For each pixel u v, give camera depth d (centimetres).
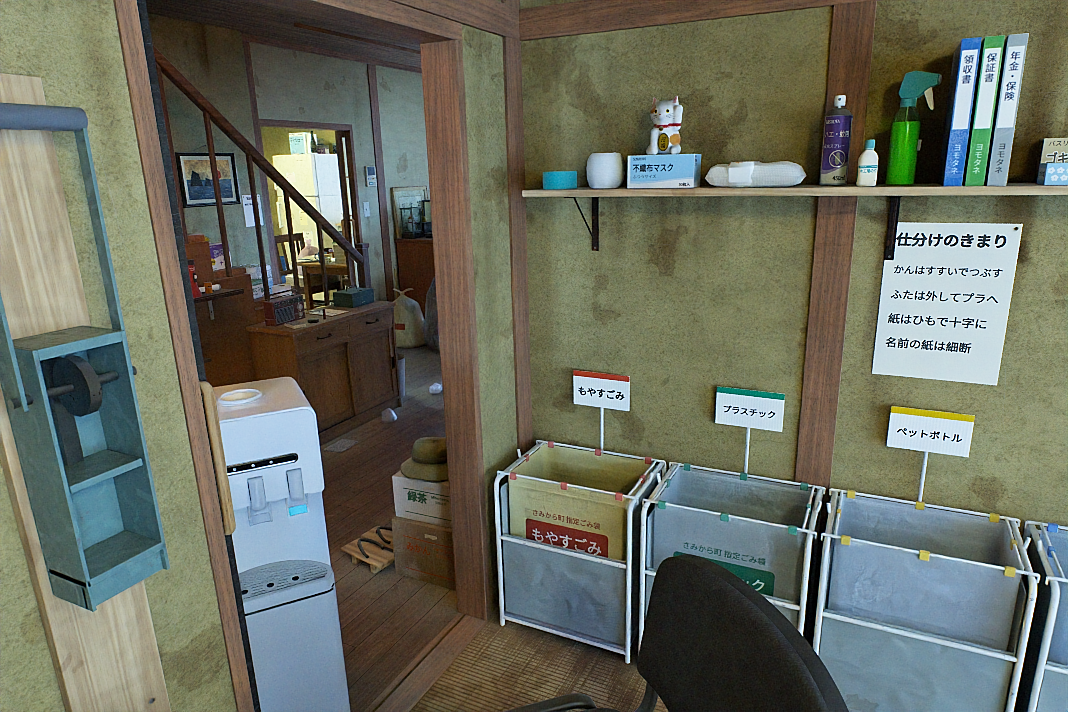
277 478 166.4
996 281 175.0
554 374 239.8
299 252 689.0
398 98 609.5
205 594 130.2
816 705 89.6
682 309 213.6
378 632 229.0
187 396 121.9
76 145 101.7
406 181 631.2
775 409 205.7
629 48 200.7
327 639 182.4
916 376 188.8
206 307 350.3
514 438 240.1
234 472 161.3
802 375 202.5
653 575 198.9
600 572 208.3
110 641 111.7
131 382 100.3
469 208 198.6
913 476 196.0
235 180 455.1
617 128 208.2
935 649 169.6
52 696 106.3
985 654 163.4
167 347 118.2
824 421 201.9
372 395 423.5
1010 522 182.5
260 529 182.6
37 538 100.1
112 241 107.9
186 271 127.1
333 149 808.7
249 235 472.1
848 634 178.6
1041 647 157.7
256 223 375.6
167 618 123.3
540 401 245.2
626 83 203.7
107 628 111.0
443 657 216.0
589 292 226.0
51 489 94.8
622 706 194.9
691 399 219.8
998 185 150.0
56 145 99.2
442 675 208.7
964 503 191.8
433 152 196.0
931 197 176.8
